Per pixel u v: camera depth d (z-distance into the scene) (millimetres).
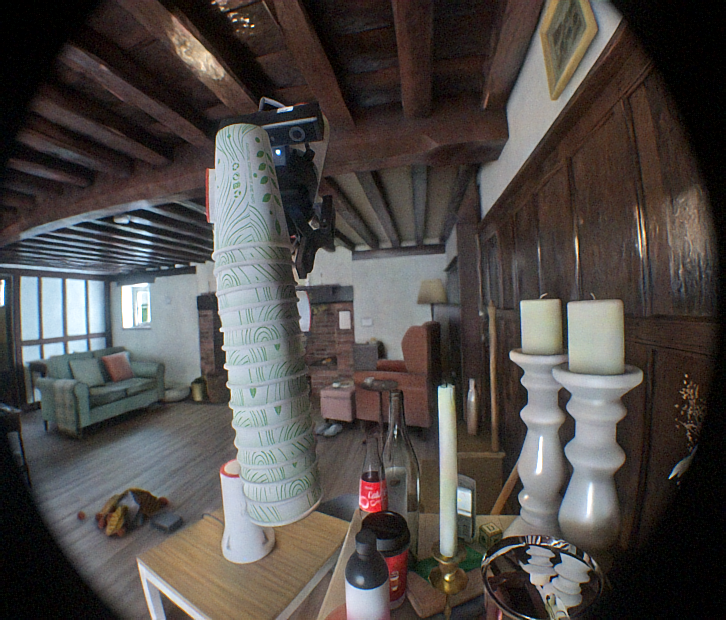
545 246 975
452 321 4215
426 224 3889
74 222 2084
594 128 617
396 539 478
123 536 1870
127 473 2729
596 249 672
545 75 888
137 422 4113
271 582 715
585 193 702
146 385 4466
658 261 464
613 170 577
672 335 421
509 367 1471
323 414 3870
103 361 4341
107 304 5941
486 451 1472
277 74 1208
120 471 2757
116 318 5984
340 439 3478
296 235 384
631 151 500
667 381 444
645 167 475
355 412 3786
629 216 524
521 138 1177
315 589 1544
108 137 1330
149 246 3913
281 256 298
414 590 488
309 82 1133
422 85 1177
